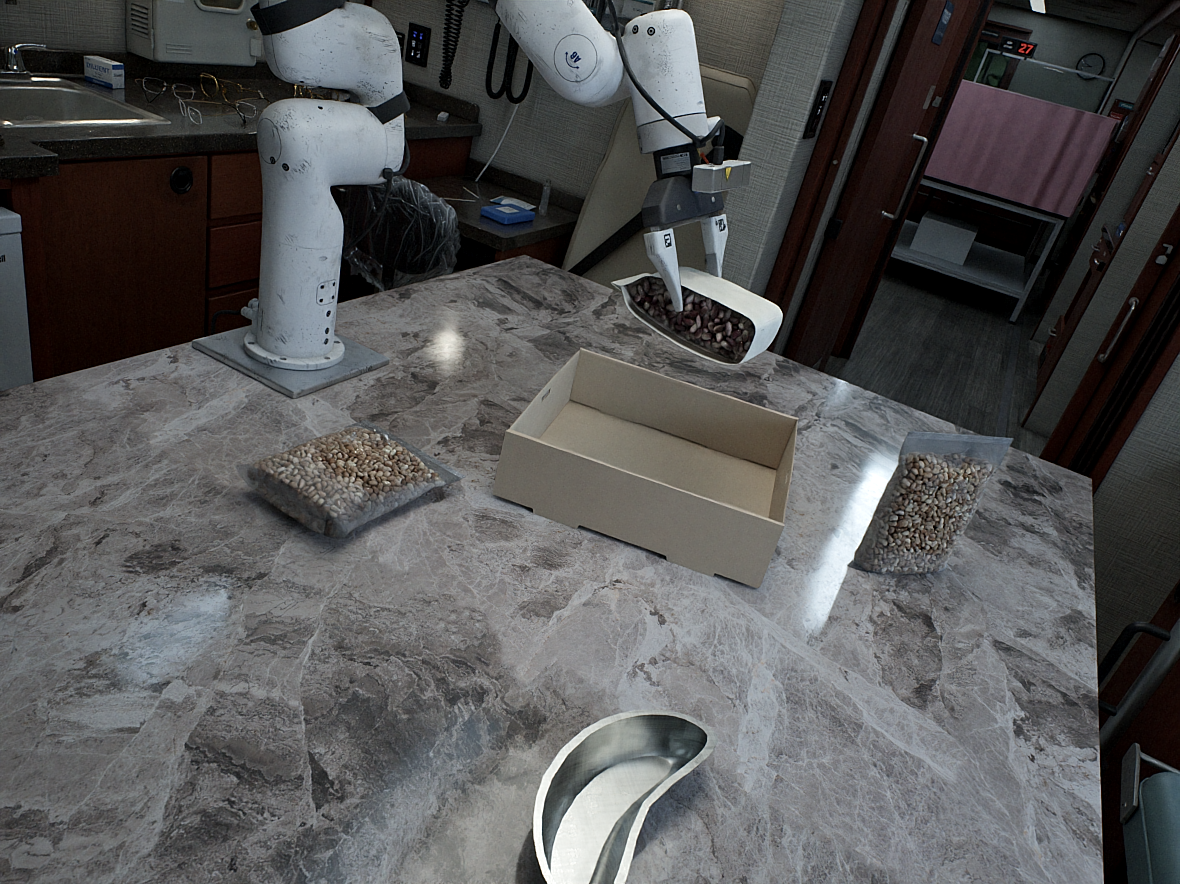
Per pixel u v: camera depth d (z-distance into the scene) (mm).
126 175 1878
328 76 982
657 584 881
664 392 1154
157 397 975
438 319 1365
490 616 781
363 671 689
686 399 1149
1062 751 799
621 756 669
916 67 2673
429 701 677
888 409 1473
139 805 549
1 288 1617
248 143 2120
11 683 606
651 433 1169
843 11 1804
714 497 1054
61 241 1808
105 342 2000
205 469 877
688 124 894
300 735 623
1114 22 8310
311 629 716
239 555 775
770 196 1979
